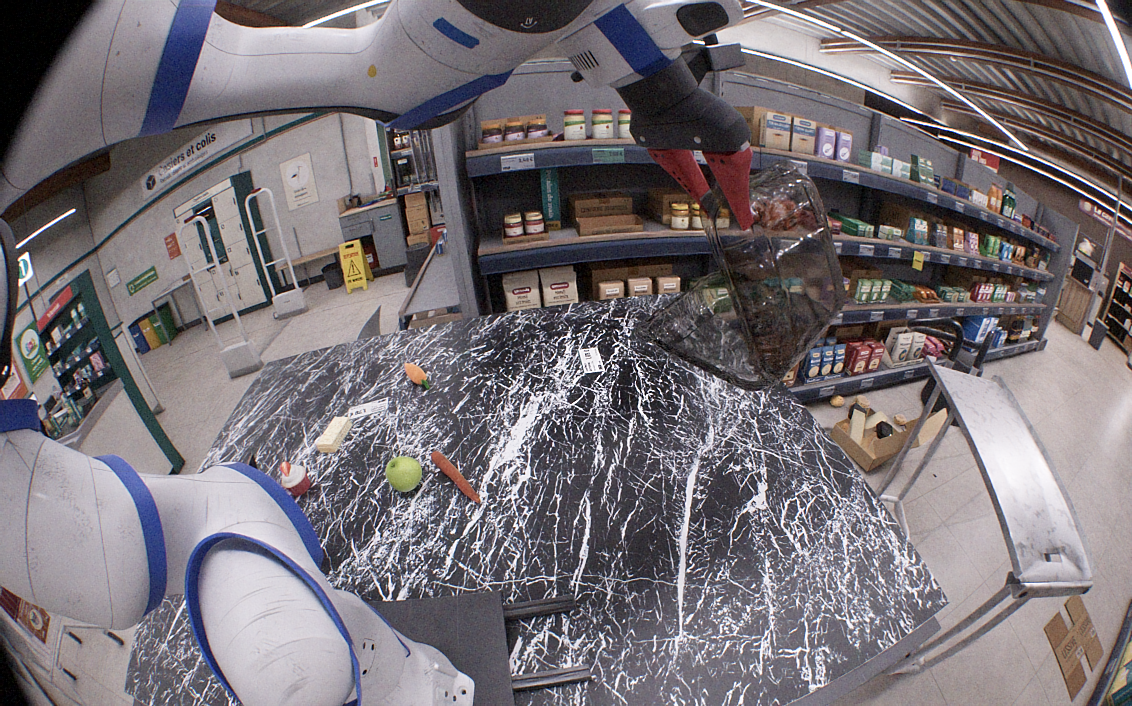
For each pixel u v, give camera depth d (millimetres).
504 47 140
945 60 3010
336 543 626
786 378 2054
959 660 921
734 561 607
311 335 3227
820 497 696
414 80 162
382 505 705
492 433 868
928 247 1808
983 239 2217
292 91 133
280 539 211
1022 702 630
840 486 712
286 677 136
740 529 656
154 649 327
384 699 300
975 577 1185
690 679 460
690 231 1533
